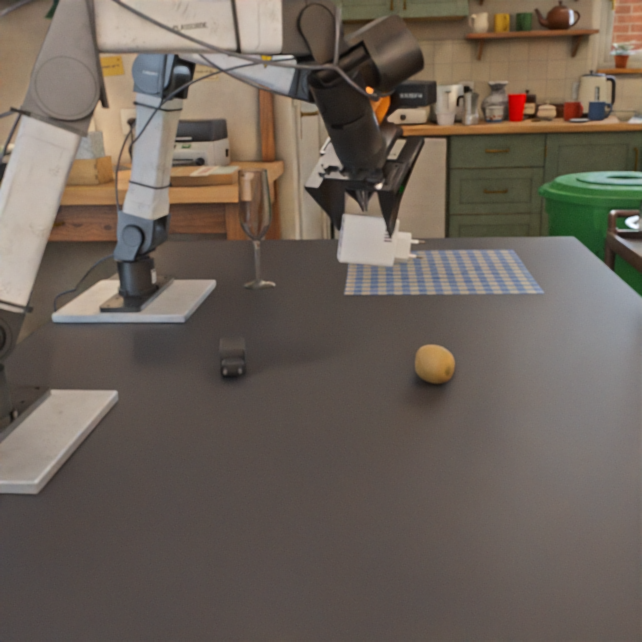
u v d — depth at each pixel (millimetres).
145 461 767
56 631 532
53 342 1132
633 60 4156
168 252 1710
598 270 1445
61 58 698
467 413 854
